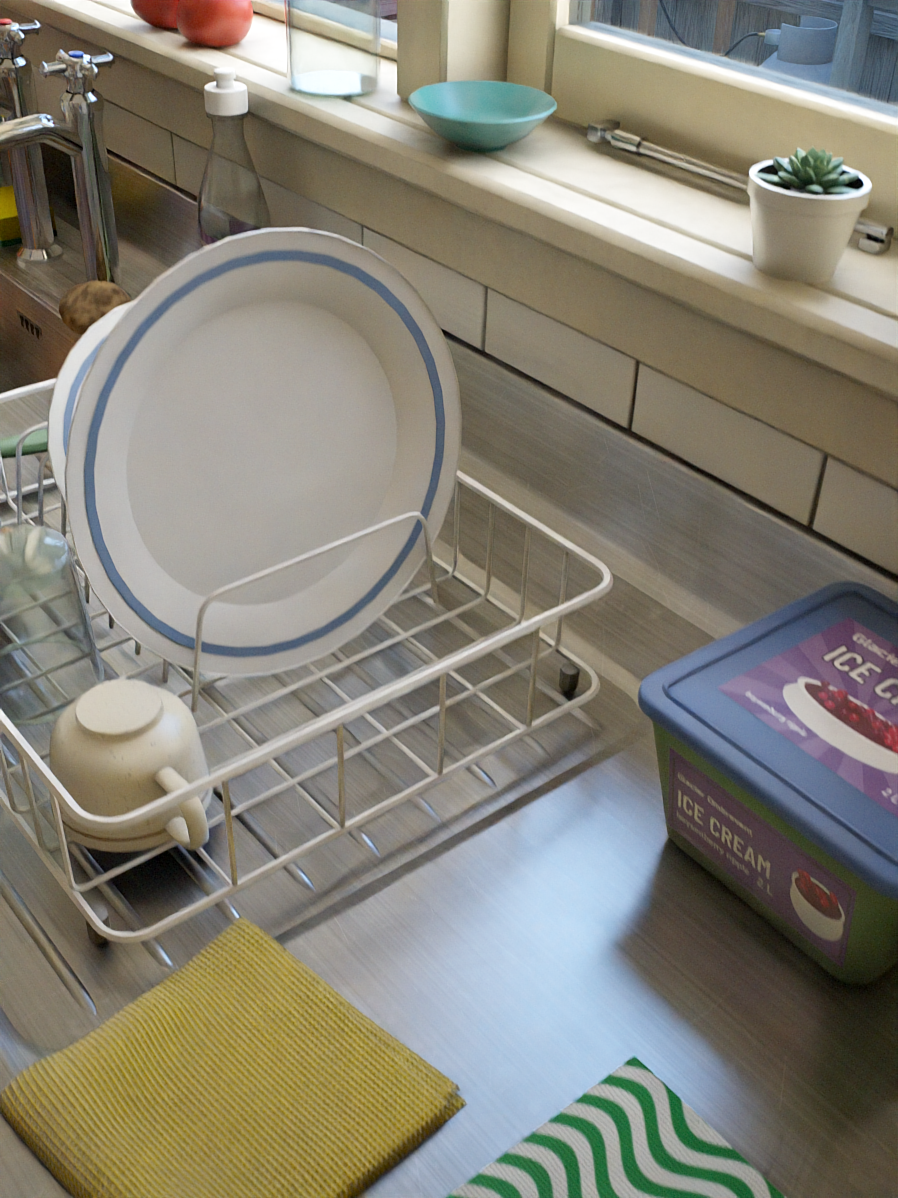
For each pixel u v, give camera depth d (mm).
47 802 708
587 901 684
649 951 658
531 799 744
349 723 799
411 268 1023
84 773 659
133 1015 604
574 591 909
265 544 783
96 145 1185
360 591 823
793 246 728
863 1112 587
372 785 756
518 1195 550
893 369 676
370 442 806
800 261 733
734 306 744
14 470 1031
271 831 725
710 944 663
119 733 661
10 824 723
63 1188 548
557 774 768
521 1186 553
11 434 1067
